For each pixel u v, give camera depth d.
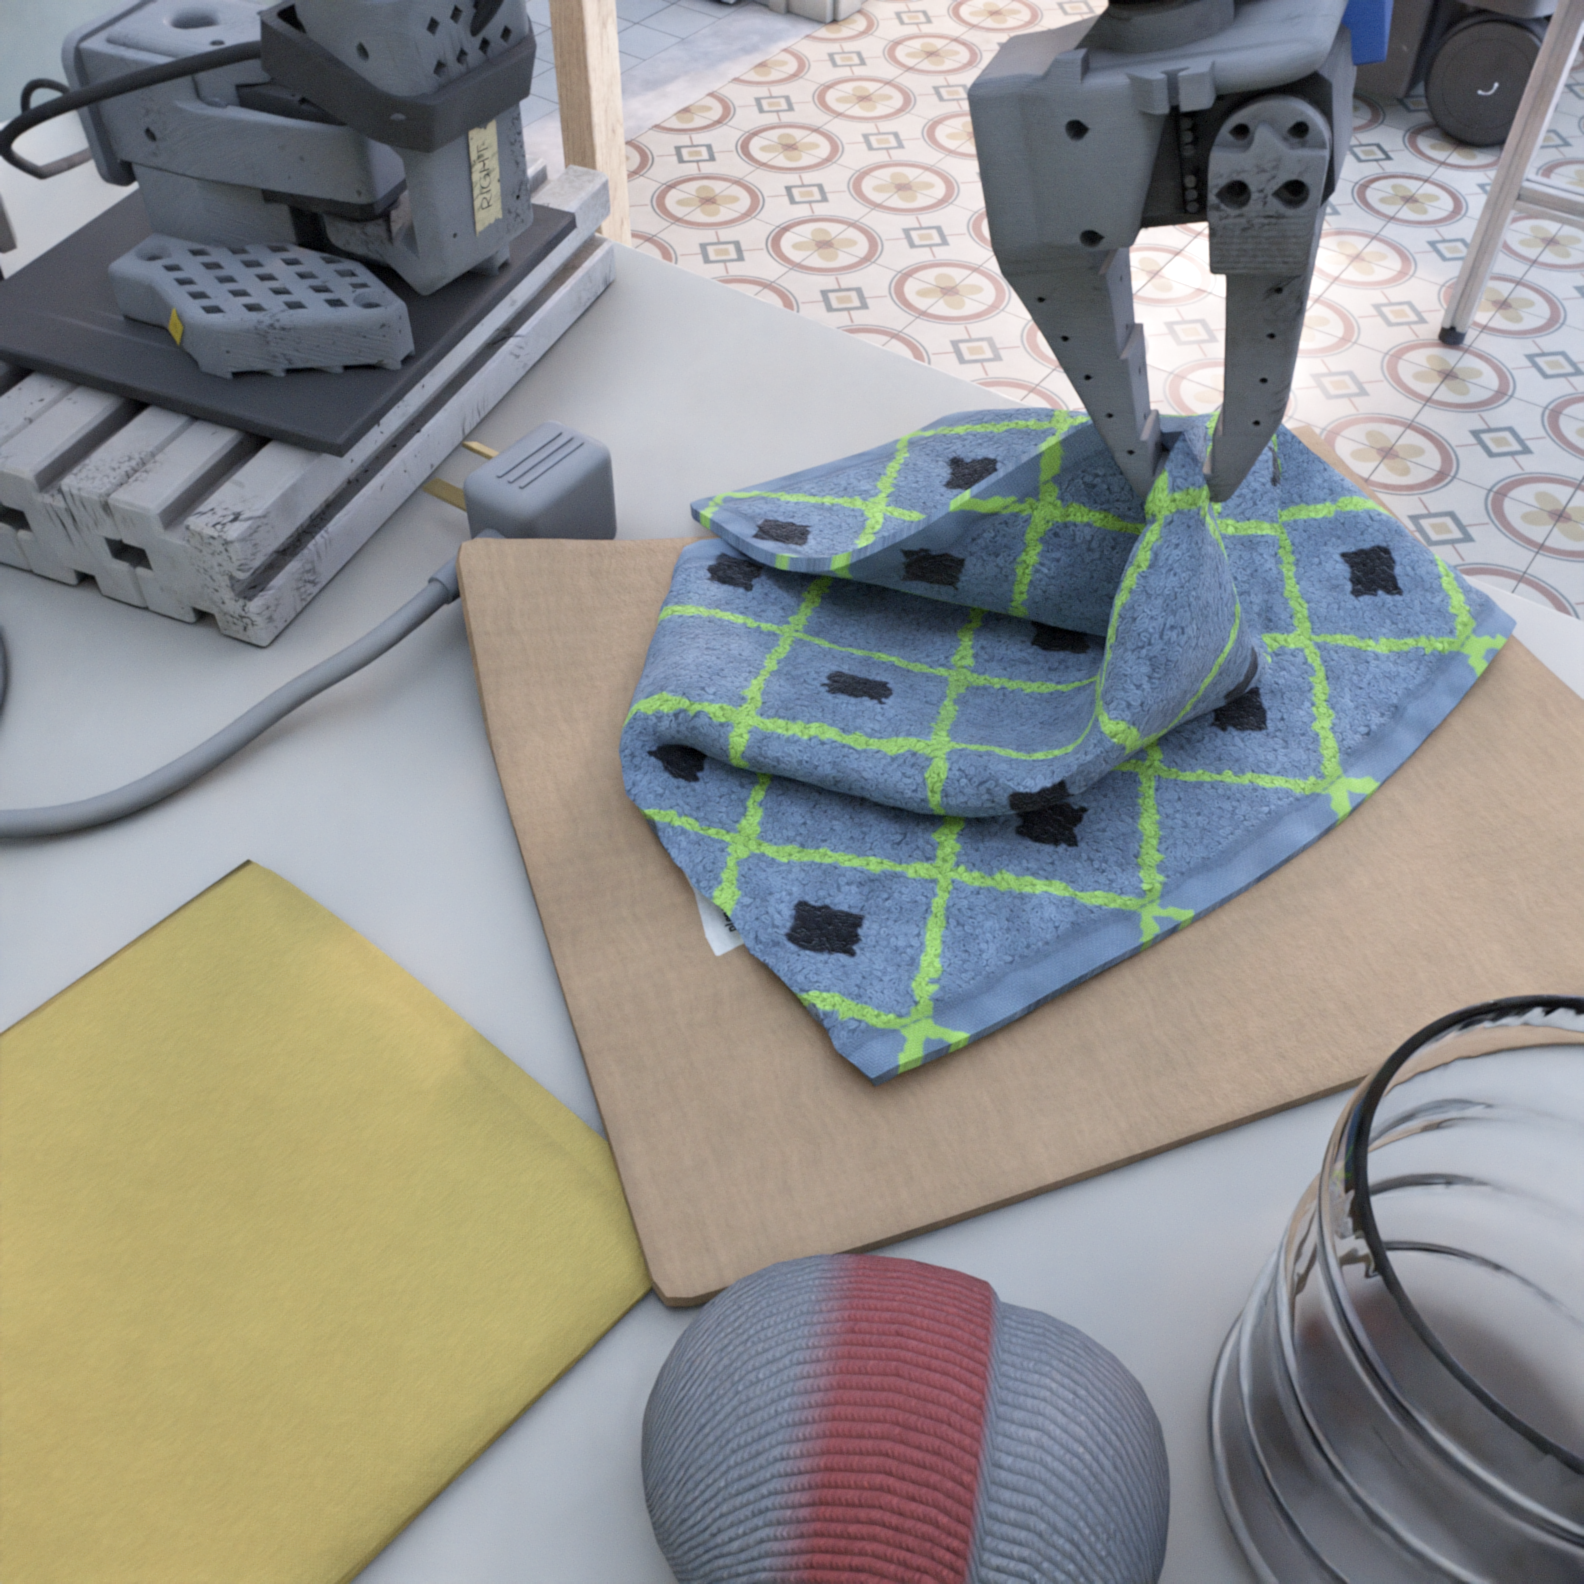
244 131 0.425
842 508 0.460
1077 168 0.290
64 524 0.431
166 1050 0.344
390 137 0.391
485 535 0.434
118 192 0.605
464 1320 0.304
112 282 0.452
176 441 0.432
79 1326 0.299
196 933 0.366
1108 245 0.299
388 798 0.400
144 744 0.411
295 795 0.400
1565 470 1.834
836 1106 0.337
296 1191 0.321
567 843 0.384
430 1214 0.318
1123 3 0.285
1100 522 0.376
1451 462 1.842
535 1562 0.280
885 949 0.354
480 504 0.432
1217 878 0.376
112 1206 0.319
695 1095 0.337
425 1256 0.312
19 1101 0.336
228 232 0.453
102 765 0.406
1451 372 1.967
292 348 0.438
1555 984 0.358
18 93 1.558
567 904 0.372
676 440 0.505
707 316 0.554
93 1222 0.316
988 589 0.399
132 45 0.424
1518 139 1.817
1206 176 0.292
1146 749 0.404
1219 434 0.332
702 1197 0.320
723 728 0.378
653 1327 0.309
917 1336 0.258
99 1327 0.300
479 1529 0.283
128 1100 0.336
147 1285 0.307
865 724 0.378
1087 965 0.354
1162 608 0.342
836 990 0.344
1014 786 0.358
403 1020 0.349
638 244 2.147
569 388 0.523
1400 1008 0.356
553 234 0.500
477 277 0.481
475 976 0.364
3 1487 0.273
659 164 2.300
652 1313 0.310
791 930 0.357
